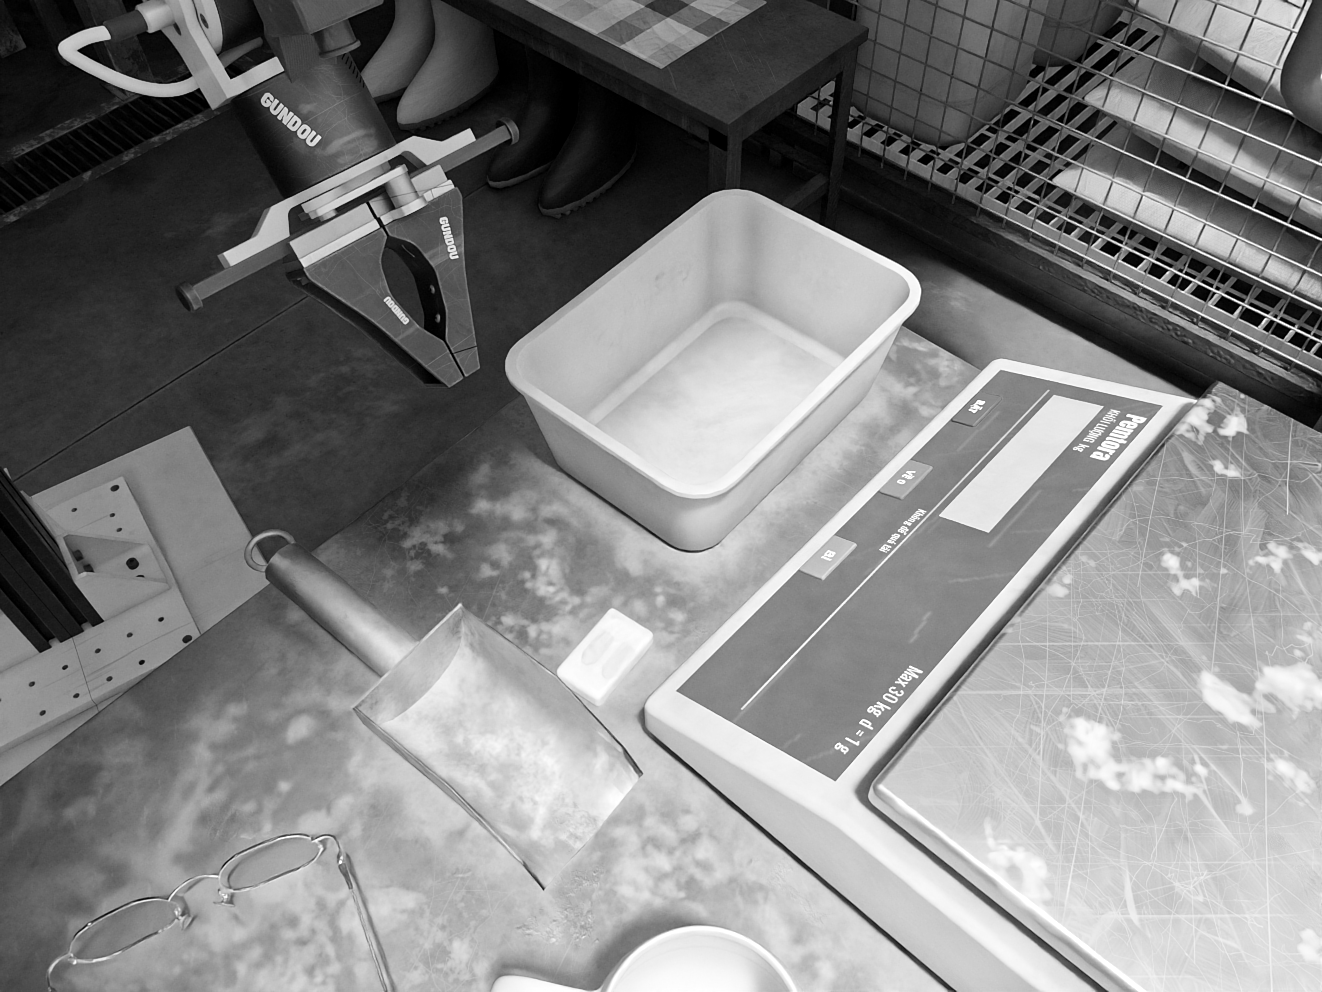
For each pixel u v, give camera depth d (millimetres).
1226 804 447
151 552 1110
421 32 2368
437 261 527
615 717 597
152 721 600
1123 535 526
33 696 1023
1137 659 486
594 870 548
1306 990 404
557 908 537
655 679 610
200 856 555
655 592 644
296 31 427
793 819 507
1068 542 558
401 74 2387
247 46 499
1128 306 1821
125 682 1030
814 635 558
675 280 728
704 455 701
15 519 936
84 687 1027
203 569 1116
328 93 477
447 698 603
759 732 520
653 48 1760
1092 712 472
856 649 543
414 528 674
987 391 670
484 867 550
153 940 531
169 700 607
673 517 622
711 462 697
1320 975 407
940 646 529
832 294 722
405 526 675
